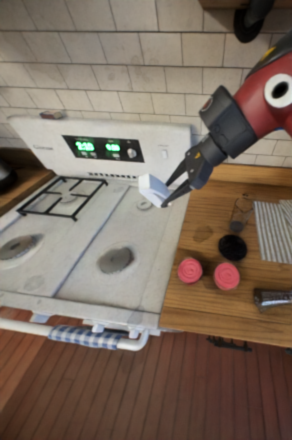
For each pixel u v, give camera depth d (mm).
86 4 378
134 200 672
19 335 1020
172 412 811
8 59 481
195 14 369
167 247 503
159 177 686
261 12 227
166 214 618
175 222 575
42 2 384
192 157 294
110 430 771
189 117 548
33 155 740
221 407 824
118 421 790
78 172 749
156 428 777
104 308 384
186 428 778
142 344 469
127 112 560
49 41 438
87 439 753
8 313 1103
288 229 527
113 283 435
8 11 402
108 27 403
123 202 663
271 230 524
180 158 604
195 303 373
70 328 496
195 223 543
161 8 368
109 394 852
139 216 609
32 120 566
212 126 217
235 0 287
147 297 402
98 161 662
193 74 455
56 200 663
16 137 701
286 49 168
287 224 542
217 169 674
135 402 833
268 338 329
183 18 376
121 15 384
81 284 433
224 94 197
